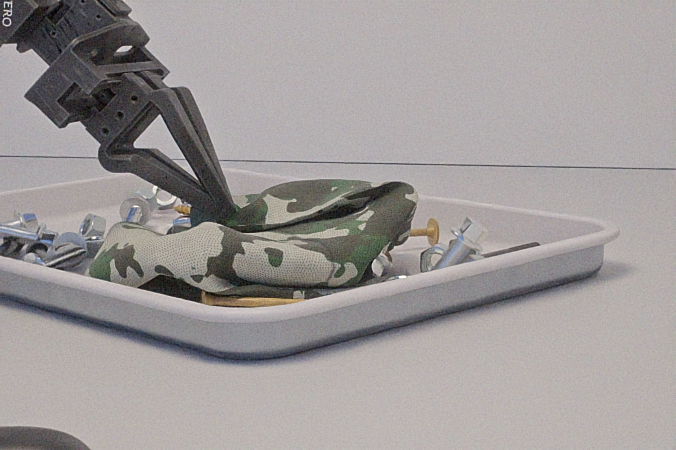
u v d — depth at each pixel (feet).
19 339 2.643
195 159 2.942
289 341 2.456
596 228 3.006
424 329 2.613
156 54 4.584
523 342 2.512
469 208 3.246
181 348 2.549
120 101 2.912
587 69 4.163
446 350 2.481
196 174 2.957
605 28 4.128
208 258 2.670
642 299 2.762
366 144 4.411
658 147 4.135
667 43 4.080
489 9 4.225
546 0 4.168
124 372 2.423
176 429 2.139
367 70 4.372
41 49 2.965
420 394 2.256
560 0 4.156
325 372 2.384
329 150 4.452
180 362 2.467
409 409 2.189
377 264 2.906
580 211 3.597
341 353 2.485
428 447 2.029
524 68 4.220
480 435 2.069
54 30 2.958
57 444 1.819
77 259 3.044
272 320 2.411
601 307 2.716
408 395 2.254
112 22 2.942
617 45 4.125
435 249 2.897
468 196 3.842
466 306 2.714
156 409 2.231
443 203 3.298
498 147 4.282
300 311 2.425
